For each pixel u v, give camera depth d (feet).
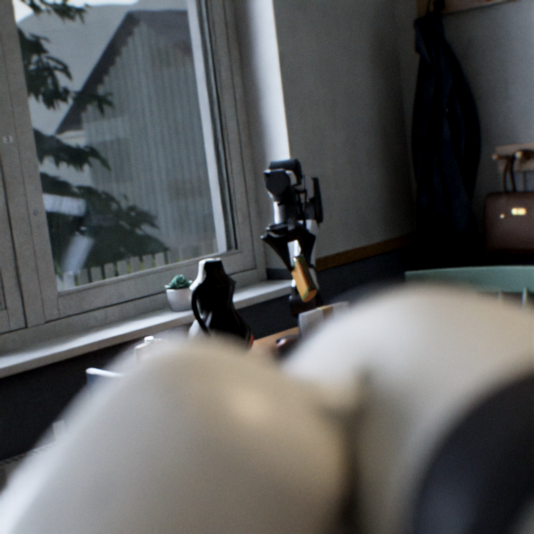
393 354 1.280
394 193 12.939
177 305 10.712
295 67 11.637
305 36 11.734
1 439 9.188
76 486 1.191
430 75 12.195
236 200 11.826
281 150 11.677
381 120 12.718
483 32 12.126
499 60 12.067
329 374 1.339
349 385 1.281
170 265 11.217
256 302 11.180
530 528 1.007
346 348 1.377
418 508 1.091
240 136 11.827
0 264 9.747
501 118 12.196
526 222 11.792
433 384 1.173
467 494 1.034
